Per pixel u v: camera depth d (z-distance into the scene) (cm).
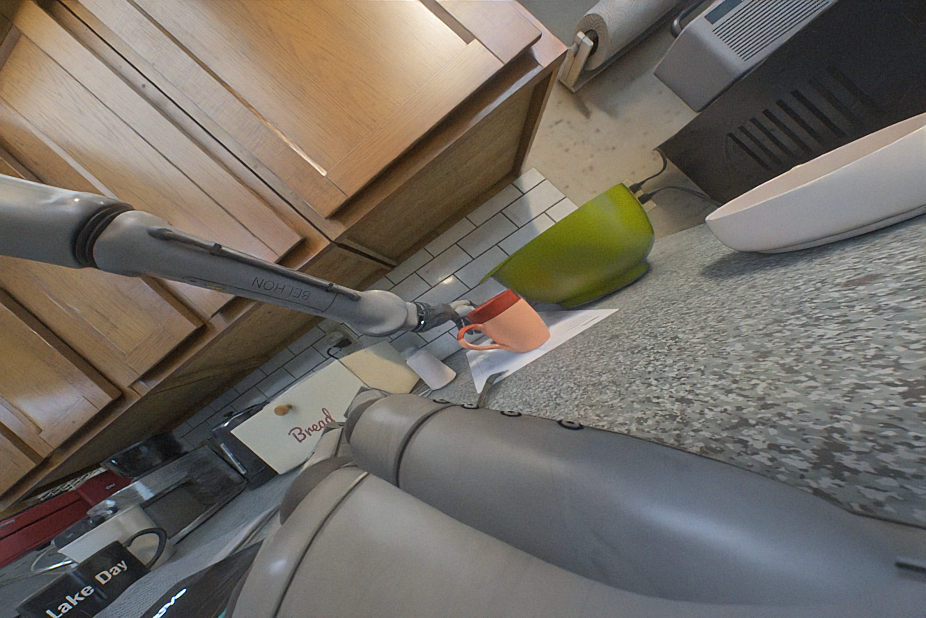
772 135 35.5
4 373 52.4
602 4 42.8
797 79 30.0
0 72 39.7
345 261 51.7
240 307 42.8
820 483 6.5
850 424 7.3
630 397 13.5
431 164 35.0
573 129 56.7
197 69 34.4
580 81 54.2
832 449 7.0
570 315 35.4
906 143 12.1
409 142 32.2
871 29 24.5
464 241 63.8
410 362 40.2
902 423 6.7
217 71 34.8
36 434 53.4
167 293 43.6
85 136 39.6
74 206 15.0
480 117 32.4
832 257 14.4
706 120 39.5
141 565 35.9
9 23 37.2
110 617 28.6
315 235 38.5
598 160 57.0
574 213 27.6
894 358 8.1
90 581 31.8
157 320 43.2
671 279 25.7
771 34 32.6
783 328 11.8
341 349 74.7
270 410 45.4
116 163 39.7
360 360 46.9
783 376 9.7
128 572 34.2
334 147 34.4
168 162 38.4
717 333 14.2
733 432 8.9
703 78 37.2
